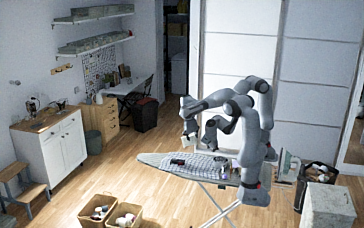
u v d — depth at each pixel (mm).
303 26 3157
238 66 3556
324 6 3022
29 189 2955
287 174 2116
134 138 4573
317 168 2939
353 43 3084
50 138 3066
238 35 3414
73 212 2994
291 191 3384
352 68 3188
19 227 2745
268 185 2079
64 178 3549
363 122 3333
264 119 2229
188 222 2912
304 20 3130
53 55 3527
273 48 3370
